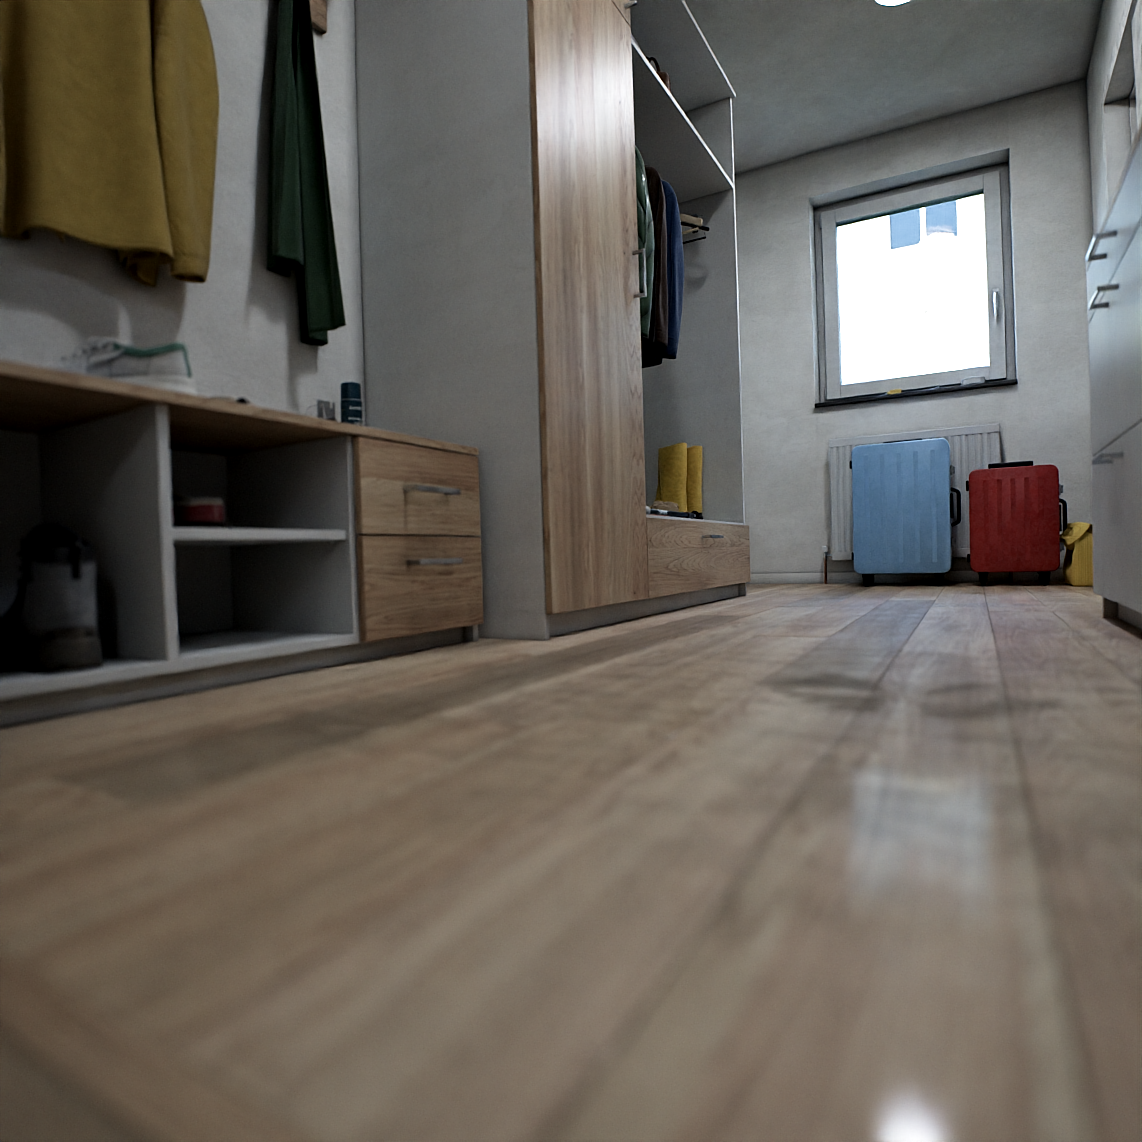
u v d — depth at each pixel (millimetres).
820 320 4125
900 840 465
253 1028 293
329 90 1825
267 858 468
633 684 1069
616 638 1667
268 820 539
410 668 1298
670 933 361
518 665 1293
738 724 800
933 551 3359
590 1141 231
